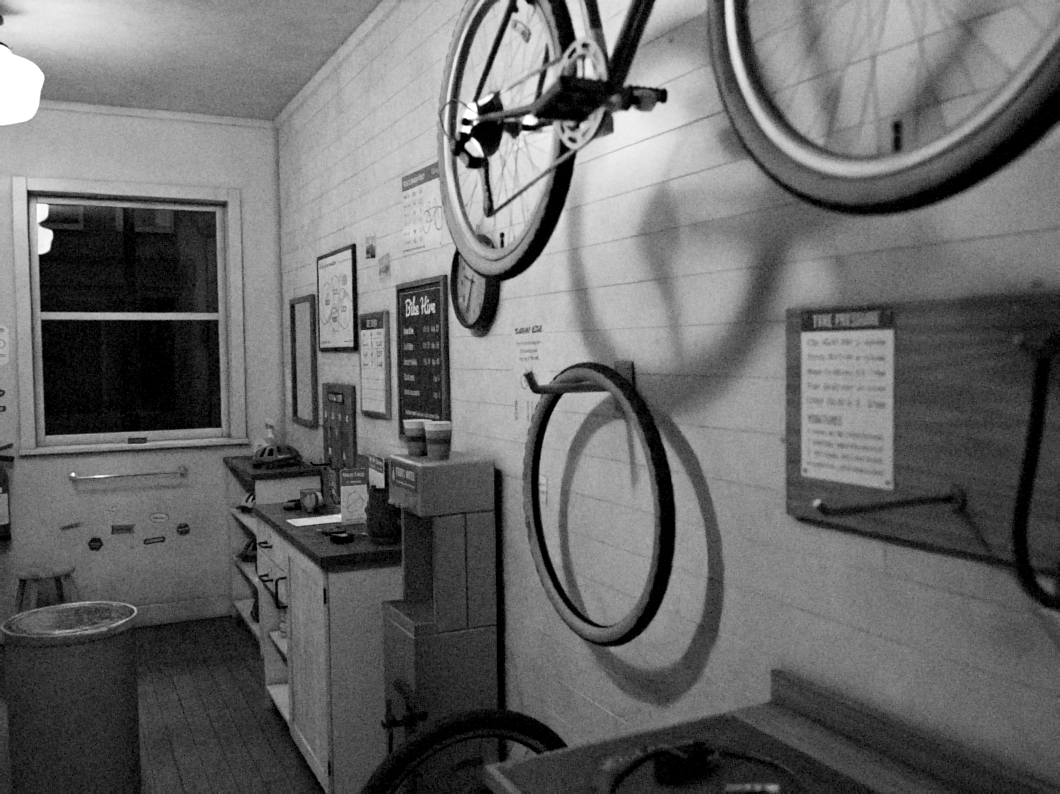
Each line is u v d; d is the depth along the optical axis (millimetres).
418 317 3502
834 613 1668
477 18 2080
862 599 1608
